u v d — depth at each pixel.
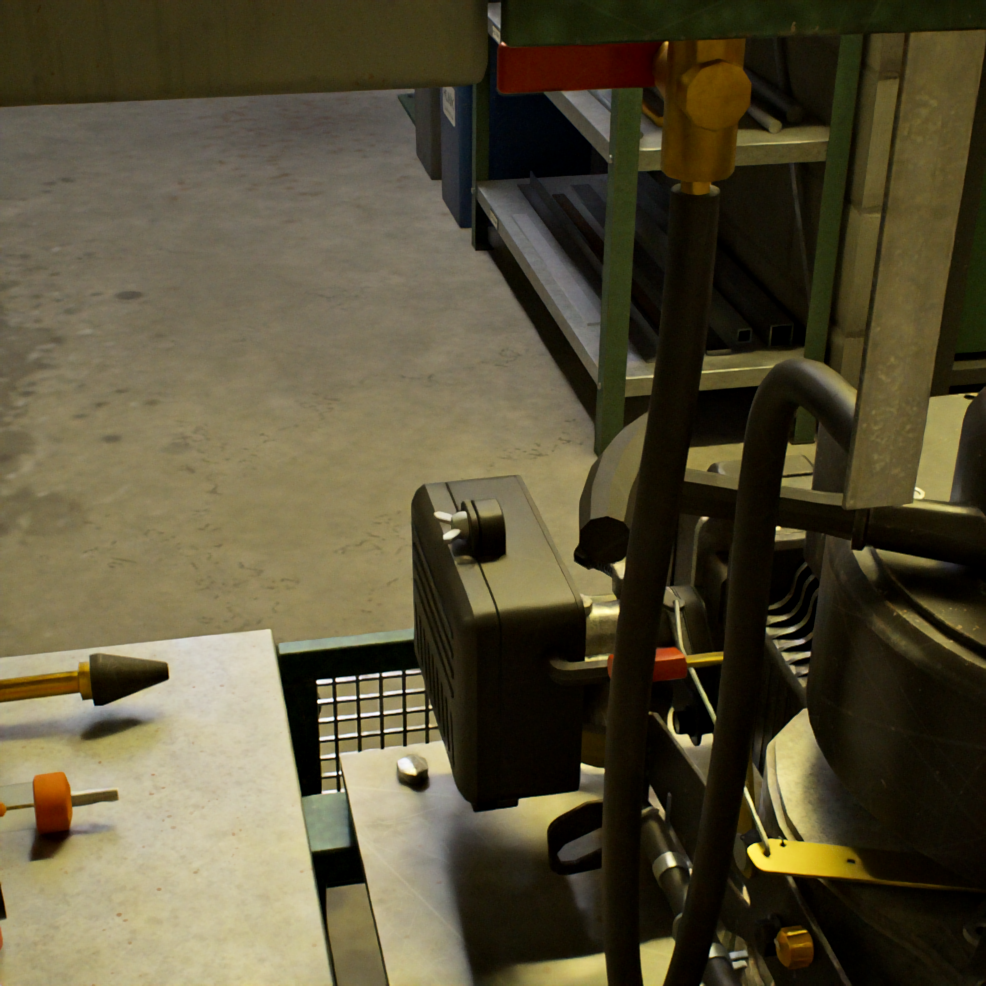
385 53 0.278
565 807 0.695
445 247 3.362
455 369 2.824
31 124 4.118
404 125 4.151
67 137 4.021
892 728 0.453
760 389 0.390
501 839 0.677
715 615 0.651
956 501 0.474
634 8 0.272
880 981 0.470
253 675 0.778
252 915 0.635
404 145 3.997
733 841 0.470
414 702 1.964
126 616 2.122
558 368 2.834
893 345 0.324
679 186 0.351
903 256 0.314
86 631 2.090
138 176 3.754
